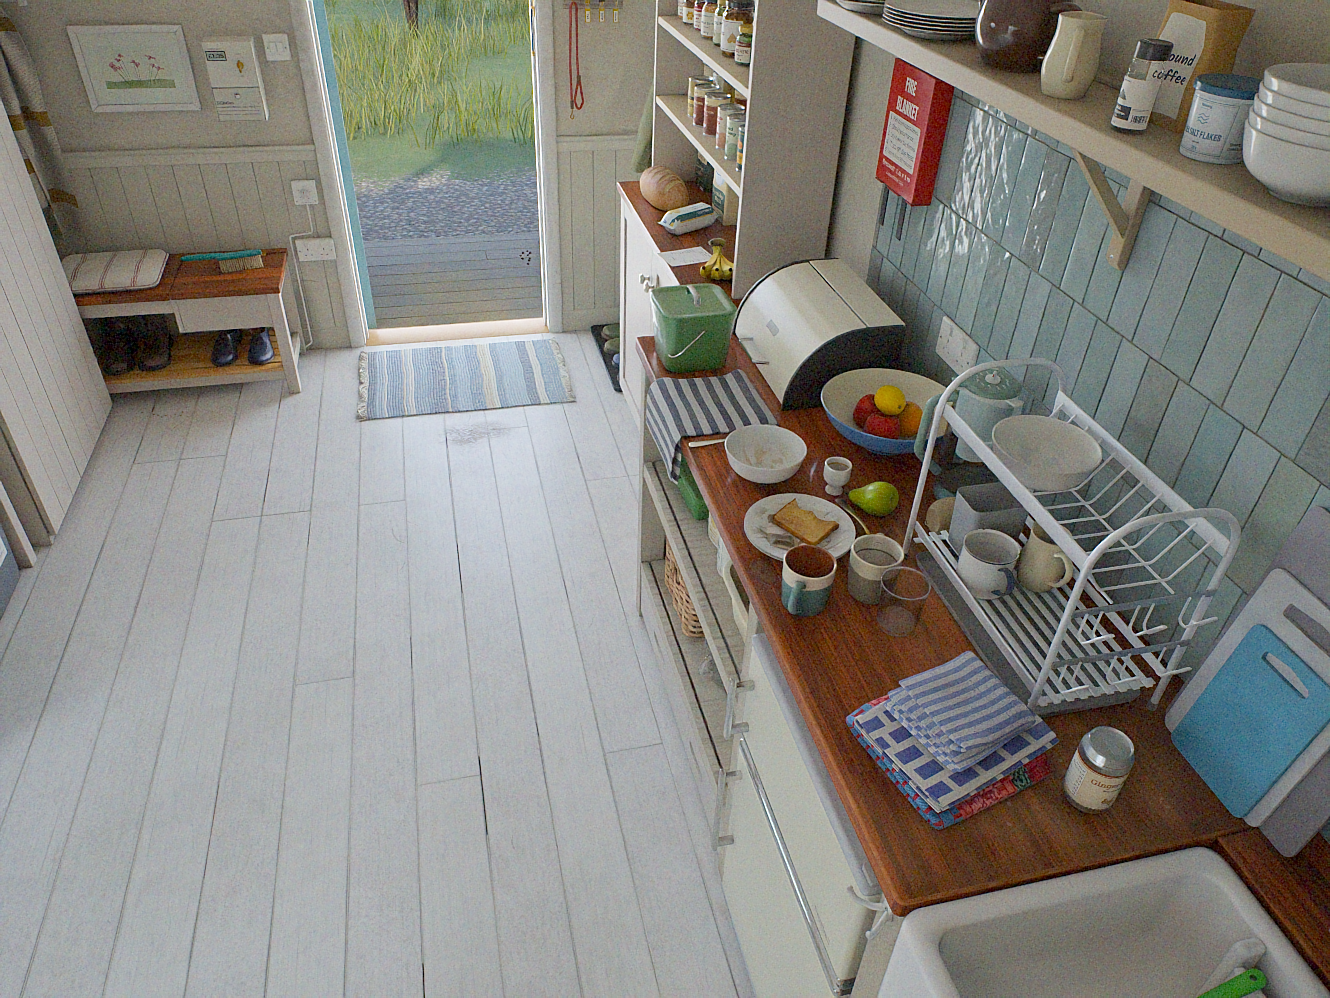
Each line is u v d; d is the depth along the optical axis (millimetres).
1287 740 1194
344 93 6998
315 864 2141
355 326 4055
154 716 2461
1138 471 1370
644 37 3668
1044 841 1223
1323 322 1156
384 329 4260
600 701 2557
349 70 7621
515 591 2897
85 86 3306
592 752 2420
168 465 3359
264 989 1915
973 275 1896
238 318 3566
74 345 3297
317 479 3324
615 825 2251
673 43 3068
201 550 2996
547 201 3935
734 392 2108
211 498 3214
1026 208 1705
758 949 1830
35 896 2055
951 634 1525
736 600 1896
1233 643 1282
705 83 2853
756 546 1655
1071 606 1215
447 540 3081
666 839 2226
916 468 1906
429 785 2322
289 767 2349
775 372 2103
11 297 2854
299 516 3153
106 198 3546
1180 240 1362
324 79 3532
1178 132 1196
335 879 2113
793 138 2342
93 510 3138
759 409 2038
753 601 1596
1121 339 1505
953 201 1938
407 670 2621
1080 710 1399
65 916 2022
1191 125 1096
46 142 3356
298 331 3974
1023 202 1712
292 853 2161
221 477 3315
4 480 2825
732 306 2146
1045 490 1387
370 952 1984
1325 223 943
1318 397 1175
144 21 3256
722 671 1925
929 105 1898
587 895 2105
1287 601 1210
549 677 2620
